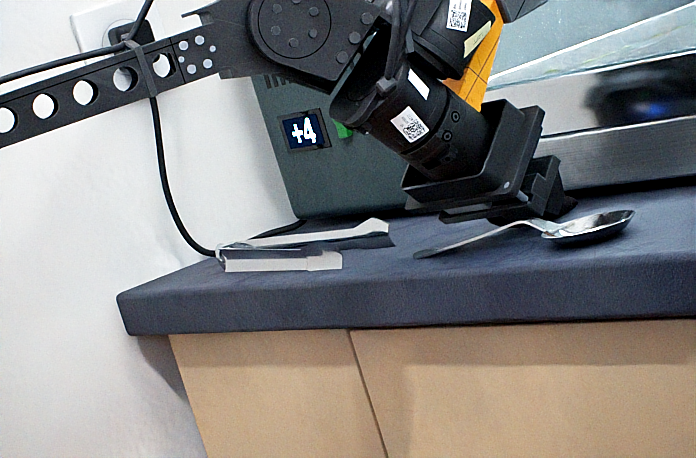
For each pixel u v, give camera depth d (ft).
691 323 3.976
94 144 5.869
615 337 4.179
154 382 5.929
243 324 5.273
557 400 4.407
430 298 4.552
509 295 4.312
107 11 5.884
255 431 5.549
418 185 4.598
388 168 5.461
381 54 4.440
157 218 5.966
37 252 5.753
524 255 4.345
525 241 4.522
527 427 4.528
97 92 4.374
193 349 5.684
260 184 6.163
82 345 5.812
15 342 5.700
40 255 5.757
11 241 5.712
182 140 6.026
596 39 5.680
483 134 4.517
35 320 5.737
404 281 4.613
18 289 5.715
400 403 4.916
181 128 6.027
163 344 5.953
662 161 4.585
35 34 5.789
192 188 6.035
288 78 4.535
